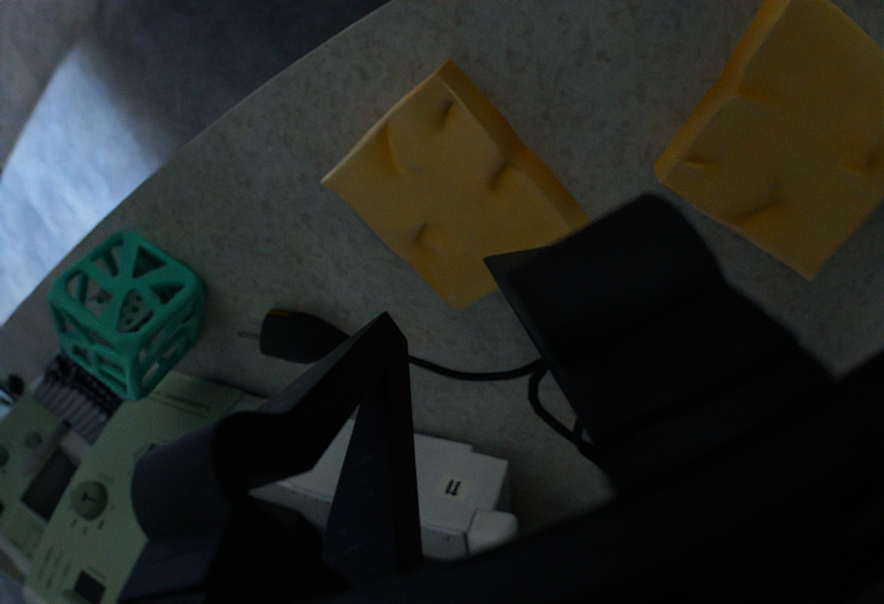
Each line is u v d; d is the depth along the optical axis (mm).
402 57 214
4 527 538
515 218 224
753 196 177
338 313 340
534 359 307
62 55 1182
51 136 1427
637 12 169
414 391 367
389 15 202
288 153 269
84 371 519
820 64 137
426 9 196
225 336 409
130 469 379
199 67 1085
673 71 179
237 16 970
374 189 238
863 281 199
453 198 227
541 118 212
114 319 308
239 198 302
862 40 124
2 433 614
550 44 190
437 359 336
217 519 58
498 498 330
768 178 170
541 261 52
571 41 186
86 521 348
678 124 192
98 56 1148
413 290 304
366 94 232
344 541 90
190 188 311
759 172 171
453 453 362
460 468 351
